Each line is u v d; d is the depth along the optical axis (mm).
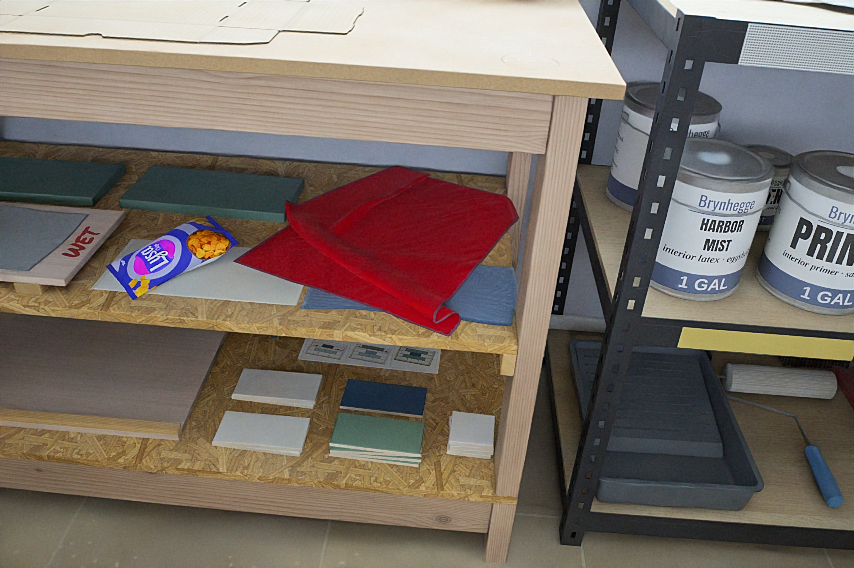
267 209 1286
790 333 1048
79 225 1177
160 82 864
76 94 877
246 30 876
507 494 1184
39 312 1046
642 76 1417
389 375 1429
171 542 1274
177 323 1041
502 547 1255
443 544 1305
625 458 1380
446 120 868
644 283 1016
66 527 1286
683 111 884
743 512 1286
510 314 1081
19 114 895
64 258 1092
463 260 1206
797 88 1409
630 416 1440
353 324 1044
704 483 1336
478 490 1195
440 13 1021
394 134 881
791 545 1288
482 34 932
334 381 1405
